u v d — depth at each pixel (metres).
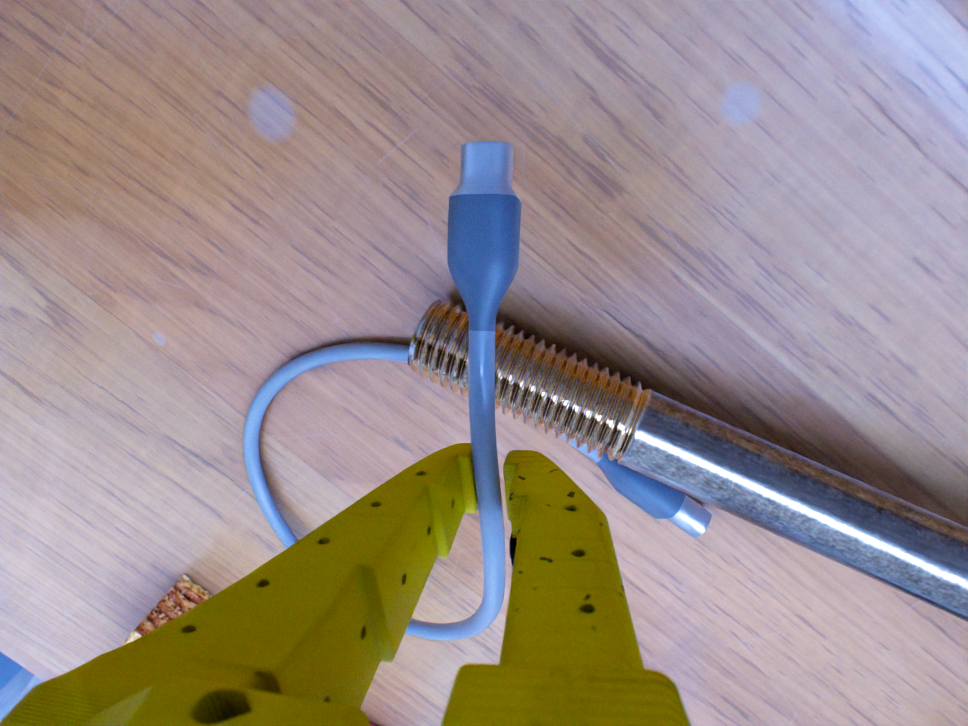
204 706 0.056
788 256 0.141
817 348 0.148
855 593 0.173
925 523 0.138
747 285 0.146
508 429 0.177
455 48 0.139
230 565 0.228
